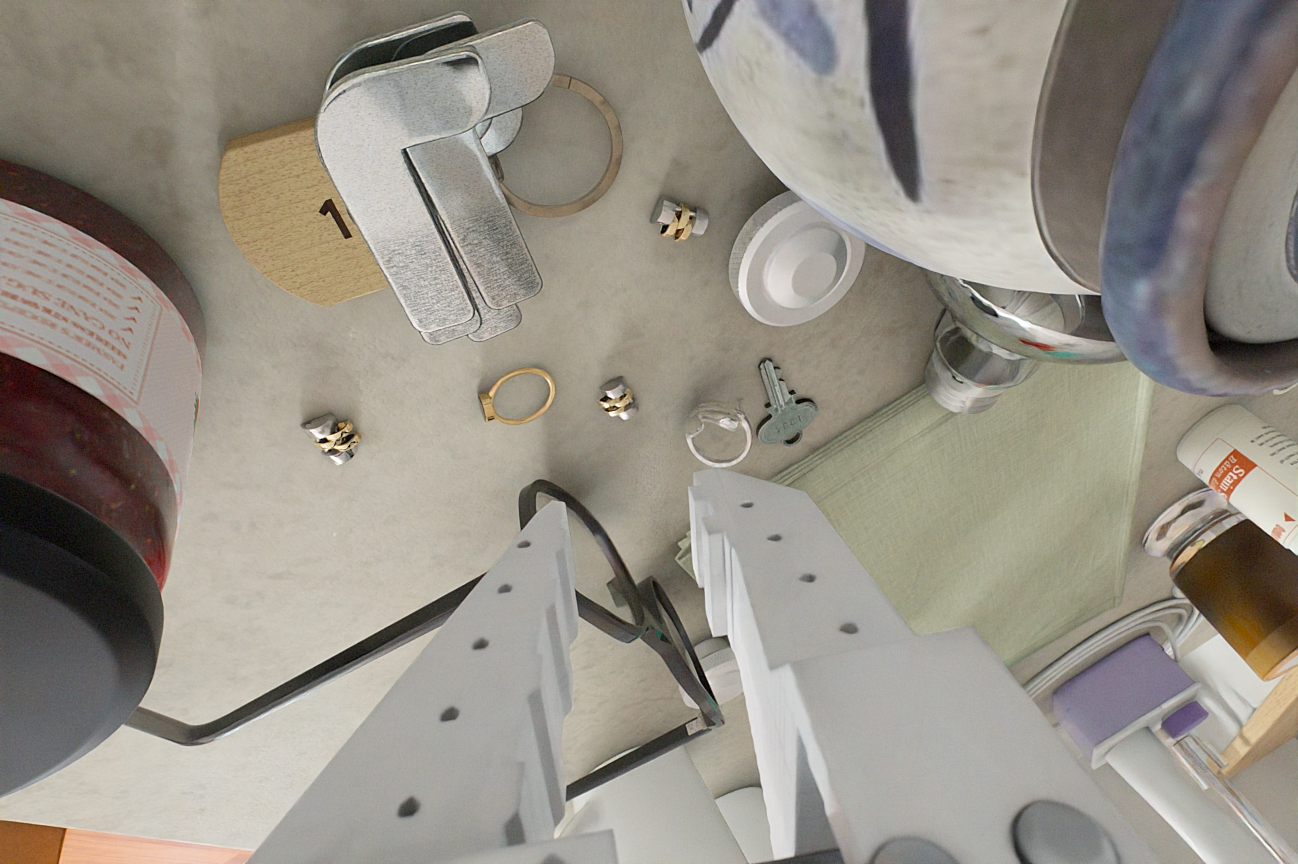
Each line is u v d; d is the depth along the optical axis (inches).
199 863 74.29
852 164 3.56
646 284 7.14
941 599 14.84
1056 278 3.57
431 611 6.58
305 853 2.20
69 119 4.55
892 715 2.12
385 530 7.81
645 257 6.93
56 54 4.33
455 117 4.64
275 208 5.13
